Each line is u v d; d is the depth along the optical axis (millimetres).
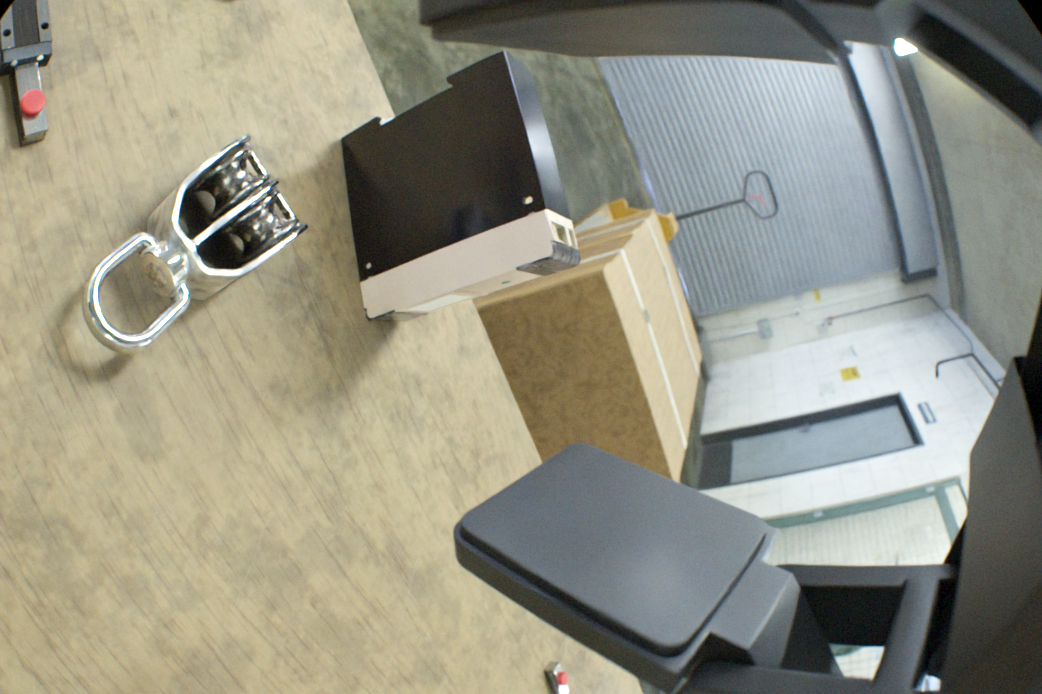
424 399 249
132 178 135
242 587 146
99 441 116
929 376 4068
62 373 109
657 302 1671
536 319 1369
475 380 289
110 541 112
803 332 5777
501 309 1391
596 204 3648
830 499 3439
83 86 116
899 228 4635
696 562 69
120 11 125
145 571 119
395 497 218
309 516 178
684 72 5009
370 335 226
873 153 4609
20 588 83
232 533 149
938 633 53
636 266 1539
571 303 1317
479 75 194
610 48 60
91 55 117
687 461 4391
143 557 120
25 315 100
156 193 144
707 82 4968
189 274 135
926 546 3204
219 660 130
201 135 161
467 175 199
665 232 3522
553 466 91
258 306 177
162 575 123
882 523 3288
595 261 1424
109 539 112
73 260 115
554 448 1516
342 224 223
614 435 1430
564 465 91
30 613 83
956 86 2838
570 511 80
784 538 3647
